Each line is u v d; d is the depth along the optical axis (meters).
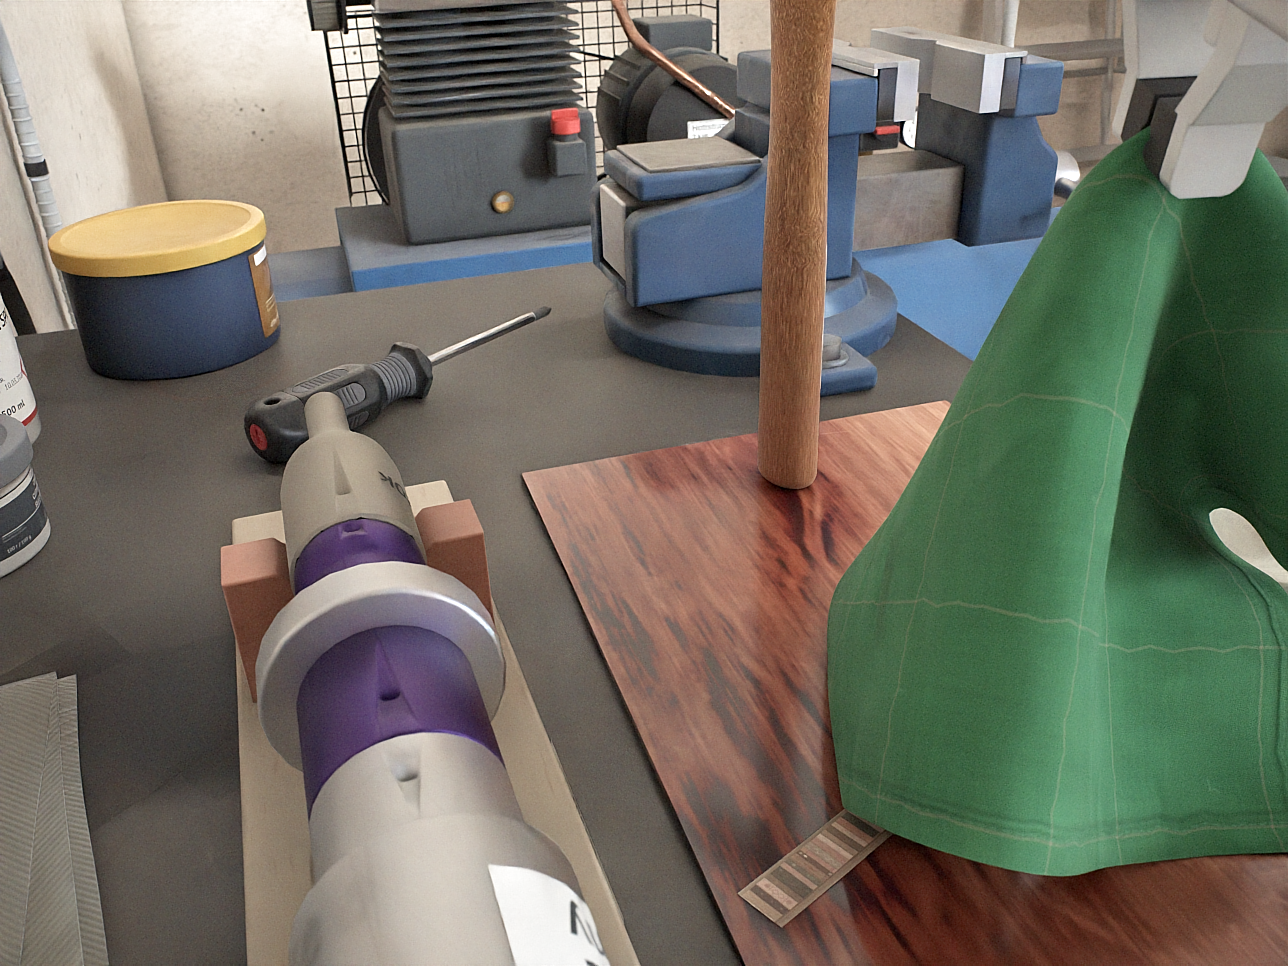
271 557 0.338
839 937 0.272
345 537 0.304
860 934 0.273
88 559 0.449
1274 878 0.282
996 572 0.256
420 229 1.497
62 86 1.404
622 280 0.614
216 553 0.450
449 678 0.251
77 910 0.288
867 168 0.633
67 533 0.469
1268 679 0.301
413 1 1.383
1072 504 0.251
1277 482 0.278
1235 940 0.267
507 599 0.414
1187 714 0.299
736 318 0.593
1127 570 0.302
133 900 0.295
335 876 0.194
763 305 0.440
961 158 0.636
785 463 0.461
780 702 0.351
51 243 0.602
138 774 0.336
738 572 0.417
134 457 0.530
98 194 1.521
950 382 0.573
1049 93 0.584
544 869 0.198
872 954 0.268
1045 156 0.627
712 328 0.595
